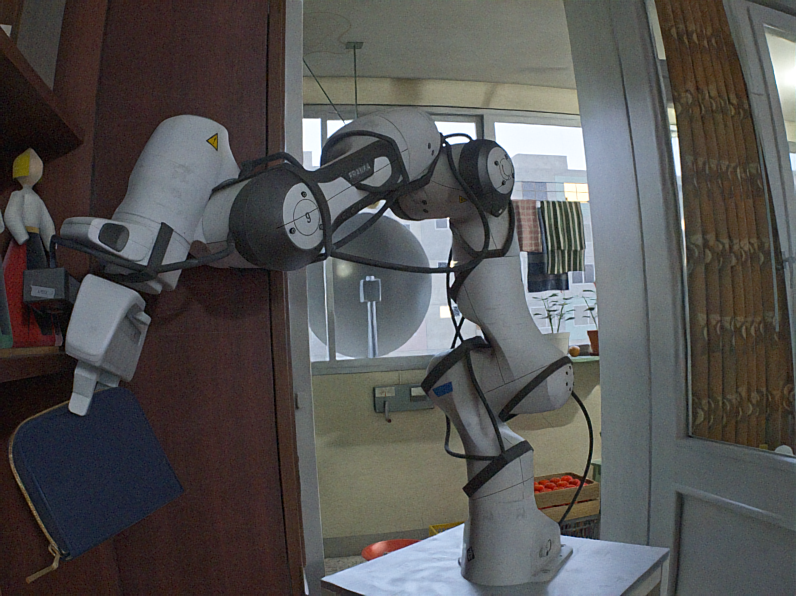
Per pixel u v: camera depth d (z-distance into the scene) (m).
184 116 0.618
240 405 0.771
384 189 0.726
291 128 1.513
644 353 1.690
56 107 0.606
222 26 0.792
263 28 0.803
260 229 0.594
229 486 0.762
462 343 1.041
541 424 3.581
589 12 1.842
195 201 0.616
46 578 0.683
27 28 0.581
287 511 0.777
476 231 0.988
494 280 0.988
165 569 0.737
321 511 3.305
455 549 1.164
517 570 0.967
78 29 0.732
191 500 0.751
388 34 2.940
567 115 3.754
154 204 0.588
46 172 0.717
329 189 0.653
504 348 0.977
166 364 0.756
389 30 2.896
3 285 0.510
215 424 0.764
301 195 0.610
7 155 0.706
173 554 0.741
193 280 0.769
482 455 0.999
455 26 2.875
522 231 3.033
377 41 3.015
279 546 0.769
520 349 0.973
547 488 3.246
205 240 0.656
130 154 0.760
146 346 0.752
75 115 0.728
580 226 3.104
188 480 0.752
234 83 0.792
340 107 3.473
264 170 0.625
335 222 0.663
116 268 0.578
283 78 0.838
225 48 0.791
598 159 1.892
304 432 1.479
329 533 3.306
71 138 0.699
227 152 0.666
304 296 1.498
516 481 0.988
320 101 3.432
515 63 3.346
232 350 0.774
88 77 0.733
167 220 0.590
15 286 0.608
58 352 0.661
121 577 0.723
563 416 3.612
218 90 0.787
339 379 3.368
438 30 2.916
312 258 0.645
